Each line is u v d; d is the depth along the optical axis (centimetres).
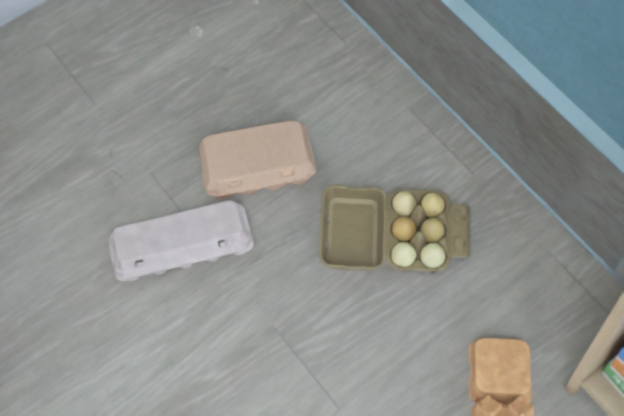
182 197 188.8
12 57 204.1
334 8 207.6
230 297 179.5
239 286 180.4
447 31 176.8
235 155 184.3
